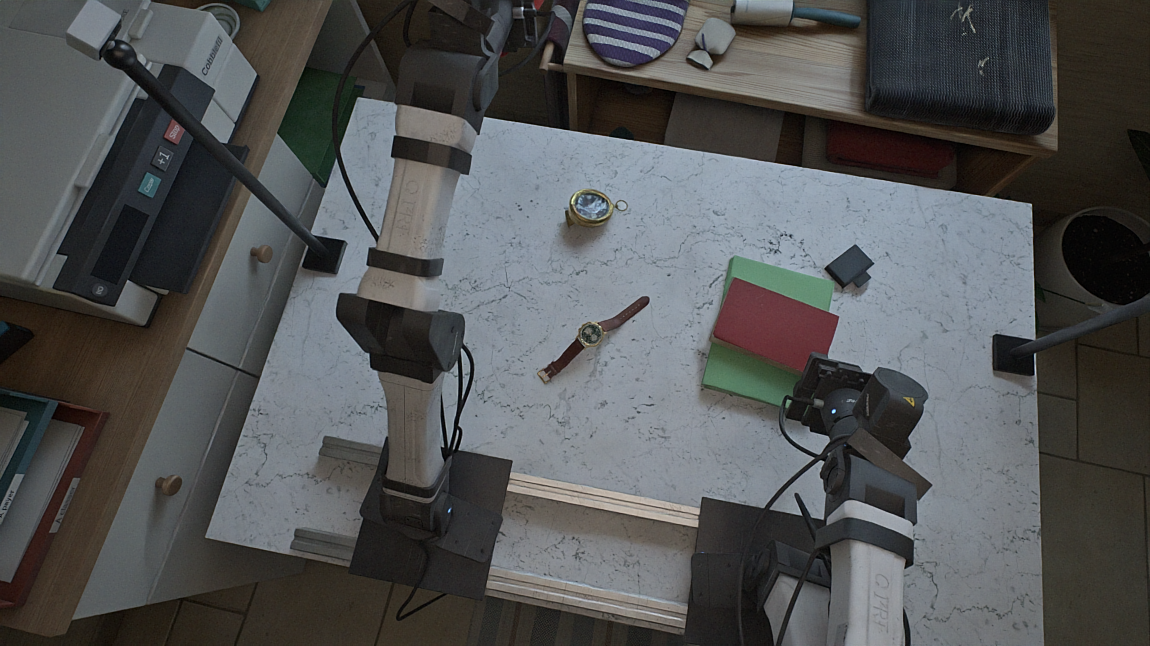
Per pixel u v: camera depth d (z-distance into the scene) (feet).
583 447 3.166
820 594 2.303
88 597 2.872
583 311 3.380
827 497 2.133
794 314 3.218
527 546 3.027
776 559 2.428
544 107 6.205
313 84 4.574
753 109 4.467
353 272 3.454
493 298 3.405
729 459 3.145
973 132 3.555
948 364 3.284
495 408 3.226
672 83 3.673
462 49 1.933
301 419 3.214
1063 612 5.208
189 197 3.037
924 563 2.996
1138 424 5.666
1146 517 5.433
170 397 3.134
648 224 3.532
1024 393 3.237
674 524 3.054
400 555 2.905
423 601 5.256
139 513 3.086
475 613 5.209
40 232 2.581
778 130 4.421
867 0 3.784
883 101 3.431
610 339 3.333
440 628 5.194
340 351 3.321
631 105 5.042
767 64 3.699
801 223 3.530
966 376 3.265
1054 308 5.402
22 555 2.710
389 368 2.105
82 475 2.854
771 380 3.201
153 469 3.120
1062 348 5.880
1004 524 3.047
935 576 2.978
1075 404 5.723
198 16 3.011
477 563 2.893
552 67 3.939
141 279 2.912
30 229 2.586
